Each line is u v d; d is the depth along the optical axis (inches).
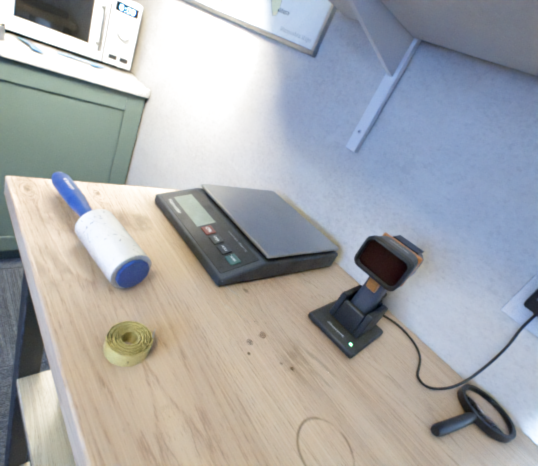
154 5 50.20
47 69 41.95
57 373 11.59
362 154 26.60
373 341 20.88
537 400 19.28
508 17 13.46
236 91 37.32
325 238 26.62
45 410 24.75
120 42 50.61
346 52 27.34
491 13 13.85
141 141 54.75
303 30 29.82
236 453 11.51
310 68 29.97
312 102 29.93
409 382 18.98
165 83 48.55
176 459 10.55
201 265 19.74
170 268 18.27
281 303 20.03
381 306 20.38
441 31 18.89
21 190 18.33
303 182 30.94
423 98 23.19
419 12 17.75
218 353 14.80
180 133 46.03
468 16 15.22
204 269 19.54
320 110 29.34
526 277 19.45
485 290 20.92
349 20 27.06
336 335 18.93
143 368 12.65
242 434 12.17
